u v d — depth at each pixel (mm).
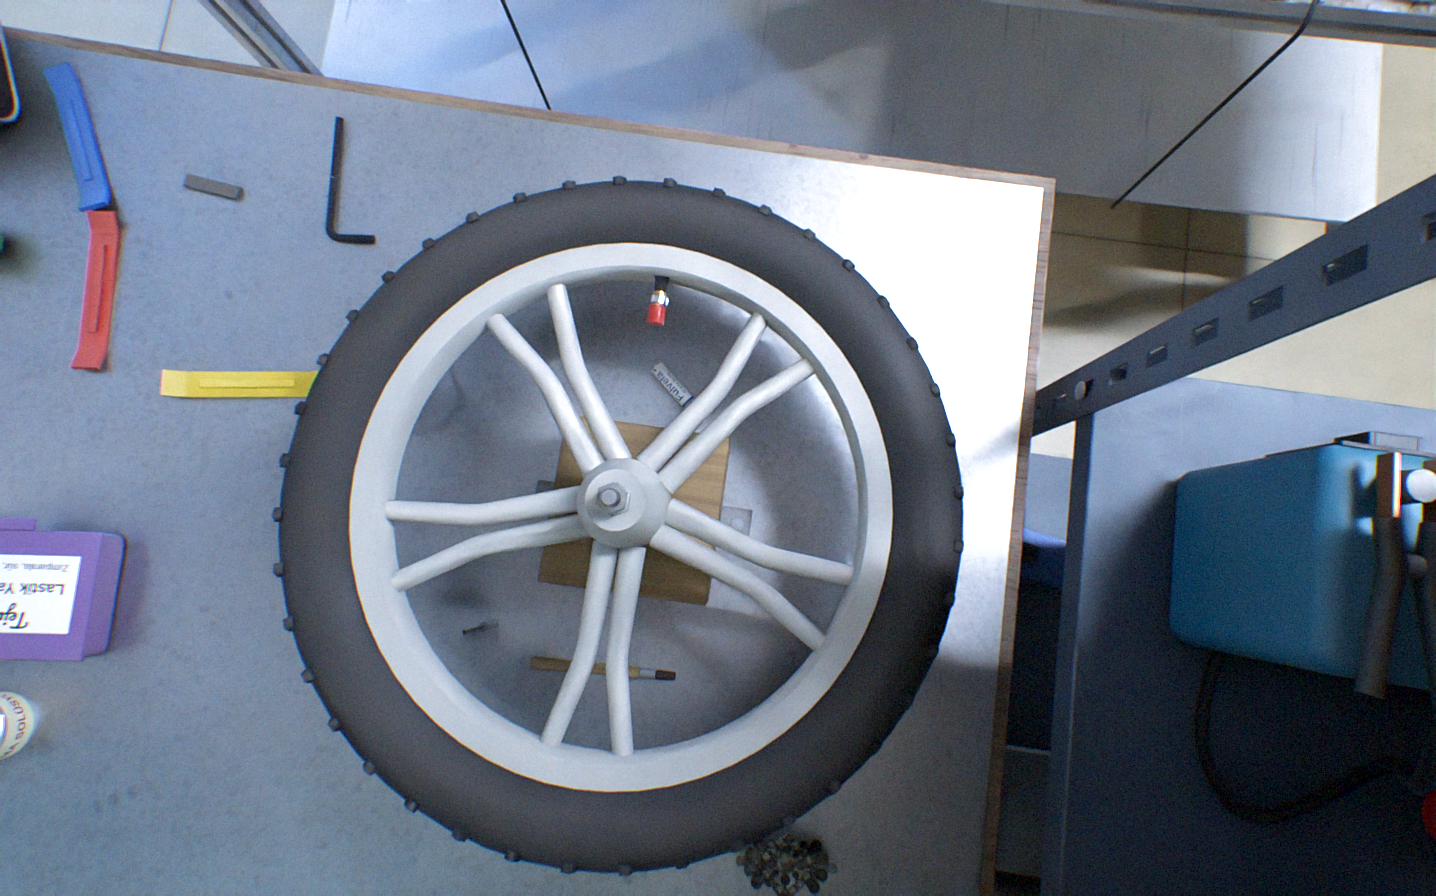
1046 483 970
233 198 645
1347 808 540
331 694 484
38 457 617
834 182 654
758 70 1389
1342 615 411
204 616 601
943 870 579
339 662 485
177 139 655
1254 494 475
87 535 584
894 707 488
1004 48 1397
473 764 484
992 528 614
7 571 580
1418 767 400
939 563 497
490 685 595
